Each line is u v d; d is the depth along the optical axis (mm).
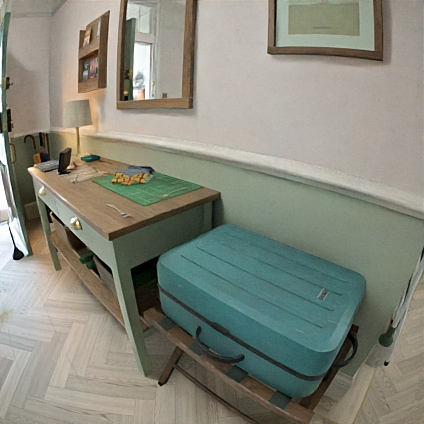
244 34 757
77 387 930
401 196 598
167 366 1039
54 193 1014
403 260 644
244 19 734
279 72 734
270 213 925
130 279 836
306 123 737
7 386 804
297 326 508
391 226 650
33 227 2329
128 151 1415
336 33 565
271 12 646
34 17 1705
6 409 688
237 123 900
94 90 1497
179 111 1066
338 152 700
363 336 792
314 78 670
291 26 640
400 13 426
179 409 913
